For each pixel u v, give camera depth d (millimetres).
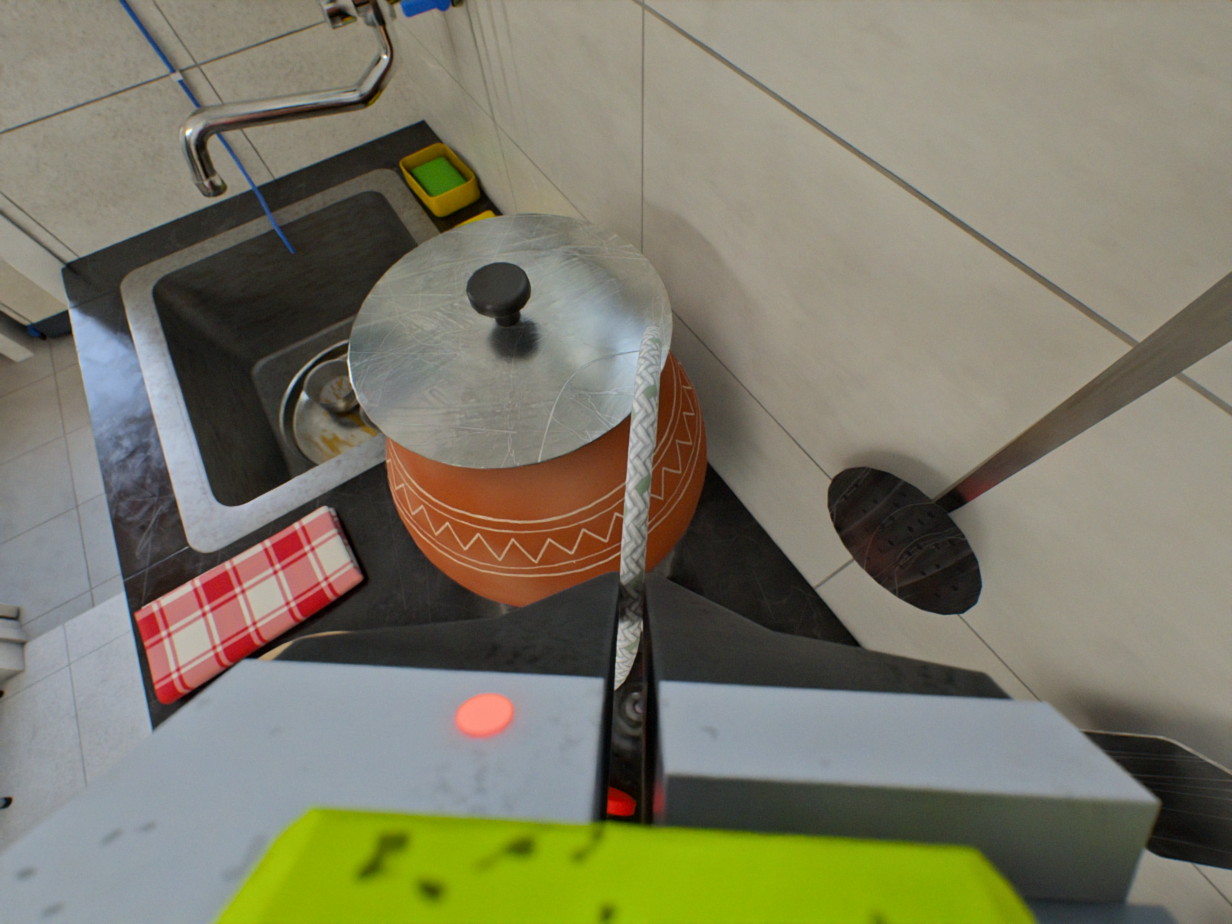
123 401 639
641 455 98
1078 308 182
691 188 338
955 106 183
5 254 708
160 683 471
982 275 205
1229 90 129
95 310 711
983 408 236
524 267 287
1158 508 194
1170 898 296
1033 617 275
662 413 303
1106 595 231
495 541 300
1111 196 159
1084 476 212
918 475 294
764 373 377
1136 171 151
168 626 494
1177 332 134
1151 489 192
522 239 298
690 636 67
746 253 324
